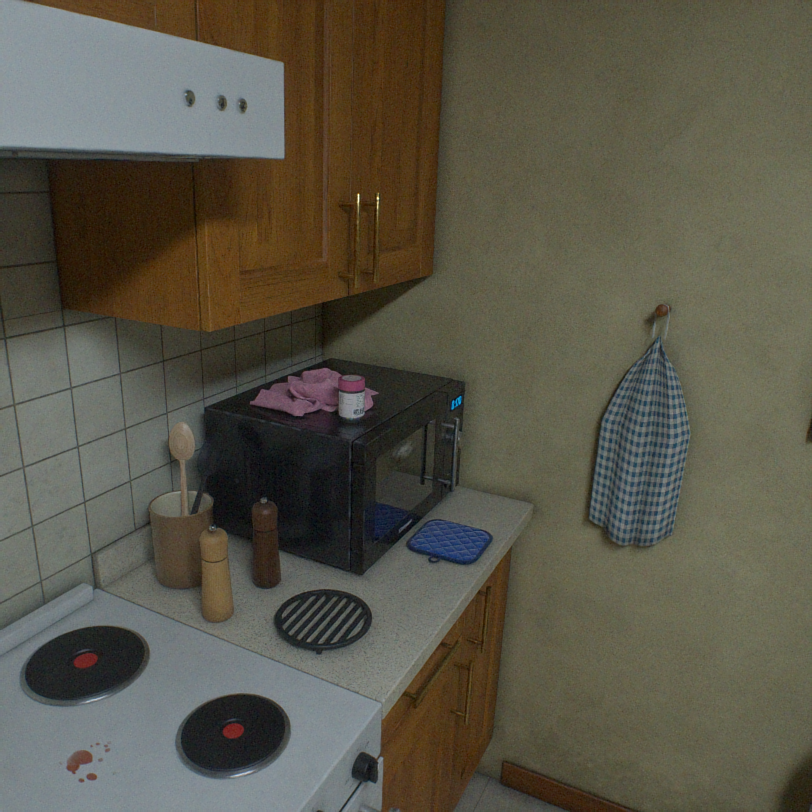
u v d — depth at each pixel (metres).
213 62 0.738
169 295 1.035
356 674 1.117
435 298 1.707
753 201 1.347
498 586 1.751
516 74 1.482
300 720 1.012
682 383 1.500
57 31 0.572
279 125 0.856
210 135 0.754
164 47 0.676
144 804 0.862
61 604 1.204
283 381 1.635
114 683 1.054
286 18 1.045
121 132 0.650
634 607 1.689
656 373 1.484
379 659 1.155
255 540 1.313
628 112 1.404
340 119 1.221
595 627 1.751
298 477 1.378
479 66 1.512
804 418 1.408
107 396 1.264
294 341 1.768
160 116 0.688
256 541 1.311
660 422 1.507
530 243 1.567
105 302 1.100
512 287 1.613
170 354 1.389
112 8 0.774
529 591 1.809
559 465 1.678
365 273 1.362
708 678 1.651
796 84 1.262
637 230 1.458
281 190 1.111
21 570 1.160
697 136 1.360
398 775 1.320
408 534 1.561
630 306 1.506
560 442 1.662
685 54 1.330
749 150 1.326
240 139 0.798
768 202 1.335
